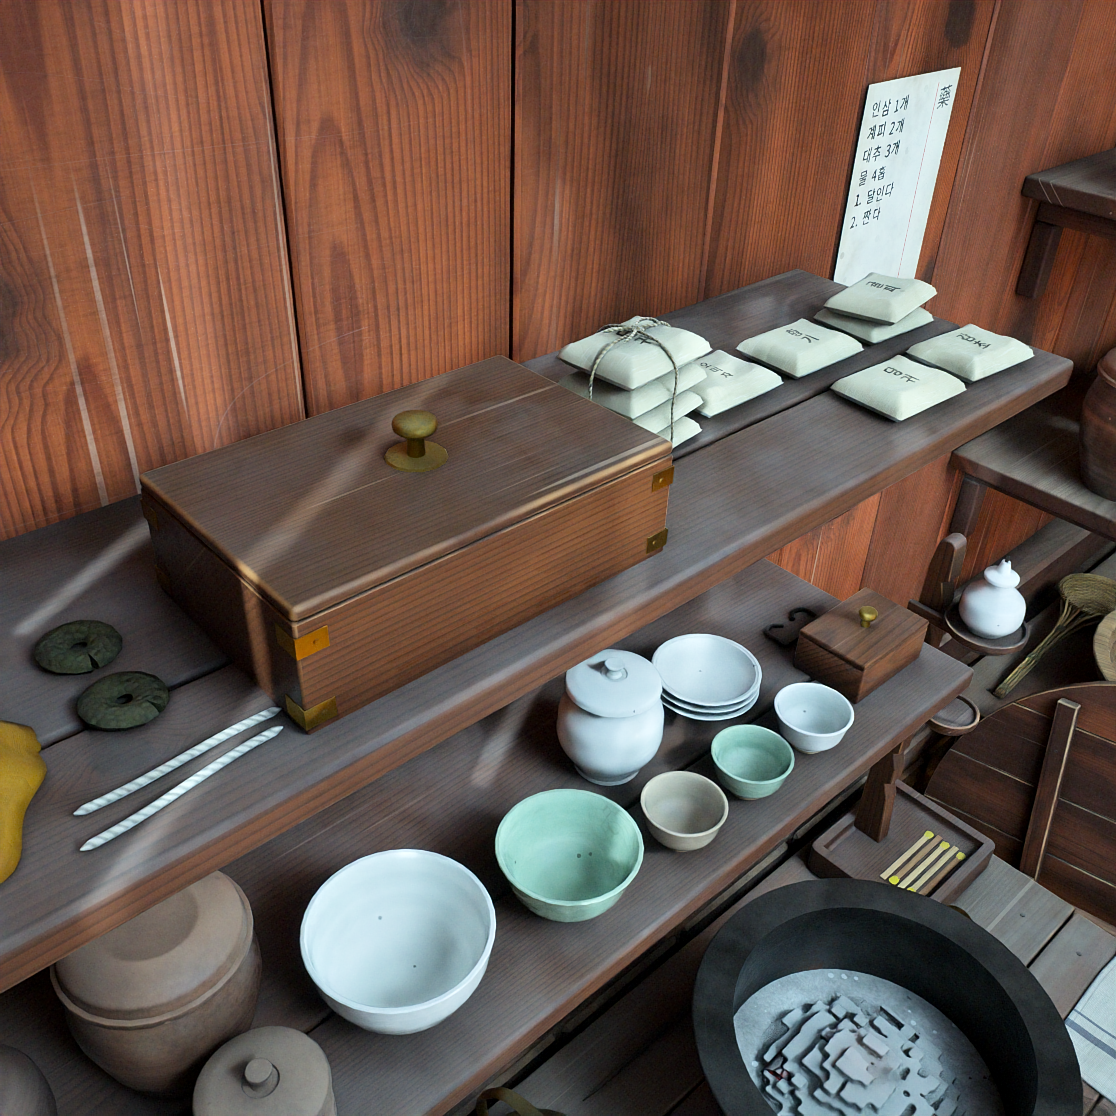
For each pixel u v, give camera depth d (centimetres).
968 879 145.0
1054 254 137.3
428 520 52.3
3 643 55.0
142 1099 69.3
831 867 145.1
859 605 107.9
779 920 114.6
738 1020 117.1
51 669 52.7
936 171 114.0
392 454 57.2
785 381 83.7
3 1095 61.0
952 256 124.9
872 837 149.8
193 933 64.7
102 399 62.9
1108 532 136.6
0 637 55.4
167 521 54.1
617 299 89.2
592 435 59.9
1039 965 137.6
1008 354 85.8
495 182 75.5
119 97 56.2
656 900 83.4
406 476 55.6
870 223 109.7
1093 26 123.9
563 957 79.0
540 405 62.8
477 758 95.2
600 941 80.2
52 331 59.2
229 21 58.3
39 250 56.9
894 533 148.4
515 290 81.4
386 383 76.8
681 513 67.3
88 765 48.3
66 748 49.1
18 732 49.0
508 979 77.3
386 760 50.9
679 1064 125.2
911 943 116.8
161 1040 63.2
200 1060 65.6
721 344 89.1
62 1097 69.2
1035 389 85.5
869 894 117.7
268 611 48.1
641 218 86.9
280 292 67.7
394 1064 71.8
